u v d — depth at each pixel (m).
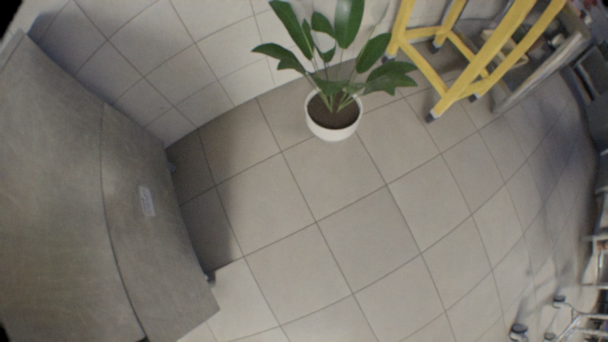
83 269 0.200
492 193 0.764
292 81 0.903
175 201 0.660
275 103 0.880
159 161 0.648
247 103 0.886
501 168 0.787
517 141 0.816
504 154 0.802
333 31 0.506
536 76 0.473
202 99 0.734
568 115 0.866
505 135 0.825
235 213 0.784
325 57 0.560
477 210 0.752
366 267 0.727
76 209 0.233
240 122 0.866
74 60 0.240
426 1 0.652
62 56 0.193
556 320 0.528
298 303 0.706
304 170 0.811
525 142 0.814
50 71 0.154
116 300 0.244
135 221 0.415
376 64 0.917
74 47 0.211
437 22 0.821
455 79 0.899
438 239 0.736
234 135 0.853
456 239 0.731
